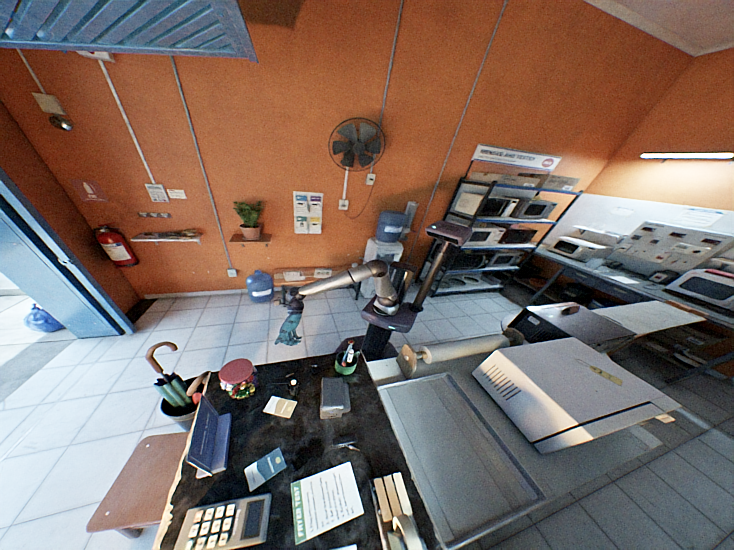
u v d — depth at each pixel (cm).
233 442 58.6
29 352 163.2
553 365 82.5
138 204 174.5
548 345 92.5
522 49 171.2
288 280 223.8
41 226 122.4
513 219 238.9
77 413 130.6
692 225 215.8
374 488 50.9
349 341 176.3
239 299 247.4
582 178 277.2
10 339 171.6
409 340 214.6
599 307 248.3
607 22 173.7
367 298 275.3
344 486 52.8
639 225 248.1
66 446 116.3
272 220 211.0
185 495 48.9
